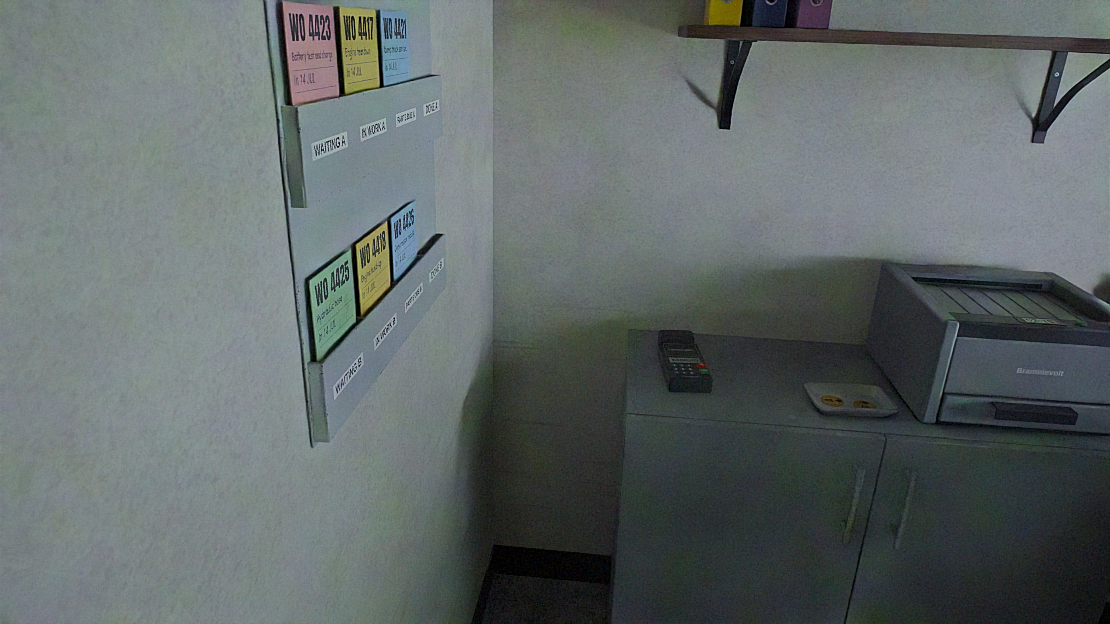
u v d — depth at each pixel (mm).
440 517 1372
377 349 882
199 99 518
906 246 1642
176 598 530
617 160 1639
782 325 1739
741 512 1414
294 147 643
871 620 1475
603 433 1895
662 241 1695
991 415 1340
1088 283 1631
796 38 1254
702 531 1439
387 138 868
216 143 543
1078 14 1445
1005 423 1343
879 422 1379
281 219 655
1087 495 1326
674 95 1577
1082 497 1329
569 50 1565
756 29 1255
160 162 479
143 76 457
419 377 1157
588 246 1718
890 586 1441
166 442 506
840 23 1493
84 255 417
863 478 1313
